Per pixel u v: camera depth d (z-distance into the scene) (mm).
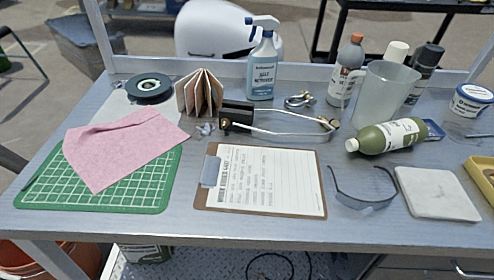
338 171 732
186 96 833
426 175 710
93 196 642
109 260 1127
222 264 1125
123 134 804
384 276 747
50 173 687
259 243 592
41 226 584
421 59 877
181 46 2078
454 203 648
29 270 964
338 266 1123
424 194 664
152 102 920
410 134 751
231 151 766
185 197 653
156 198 644
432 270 713
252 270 1112
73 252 1069
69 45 2473
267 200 650
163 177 692
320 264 1139
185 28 1973
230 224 605
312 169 727
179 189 670
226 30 1960
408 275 738
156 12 3204
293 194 665
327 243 585
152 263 1108
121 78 1041
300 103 911
